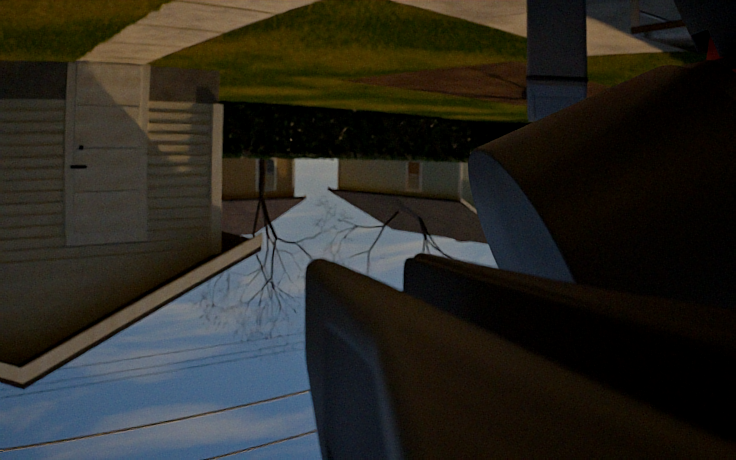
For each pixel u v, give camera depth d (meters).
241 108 12.093
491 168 0.113
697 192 0.094
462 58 6.351
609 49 5.269
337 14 4.526
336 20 4.733
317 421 0.063
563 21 3.271
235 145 12.074
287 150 12.852
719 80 0.102
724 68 0.104
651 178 0.095
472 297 0.061
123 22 4.441
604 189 0.096
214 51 6.122
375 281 0.056
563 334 0.050
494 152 0.109
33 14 3.908
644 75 0.115
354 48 5.930
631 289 0.093
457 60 6.399
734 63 0.117
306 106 13.140
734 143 0.095
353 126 13.954
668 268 0.093
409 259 0.073
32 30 4.508
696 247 0.093
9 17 3.934
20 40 4.854
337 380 0.056
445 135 15.899
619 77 6.665
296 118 12.957
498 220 0.126
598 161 0.099
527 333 0.054
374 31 5.086
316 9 4.325
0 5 3.543
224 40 5.513
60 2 3.652
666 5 3.540
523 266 0.122
